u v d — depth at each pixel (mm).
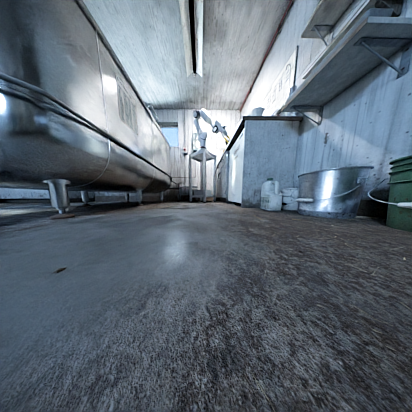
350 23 545
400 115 486
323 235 305
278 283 139
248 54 1449
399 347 80
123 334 88
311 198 593
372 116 565
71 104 465
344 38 480
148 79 1753
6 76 315
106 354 77
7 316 102
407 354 76
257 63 1549
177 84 1834
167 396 61
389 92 514
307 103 766
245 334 88
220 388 63
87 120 497
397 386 64
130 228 380
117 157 711
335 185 514
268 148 974
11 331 90
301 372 69
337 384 64
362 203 586
